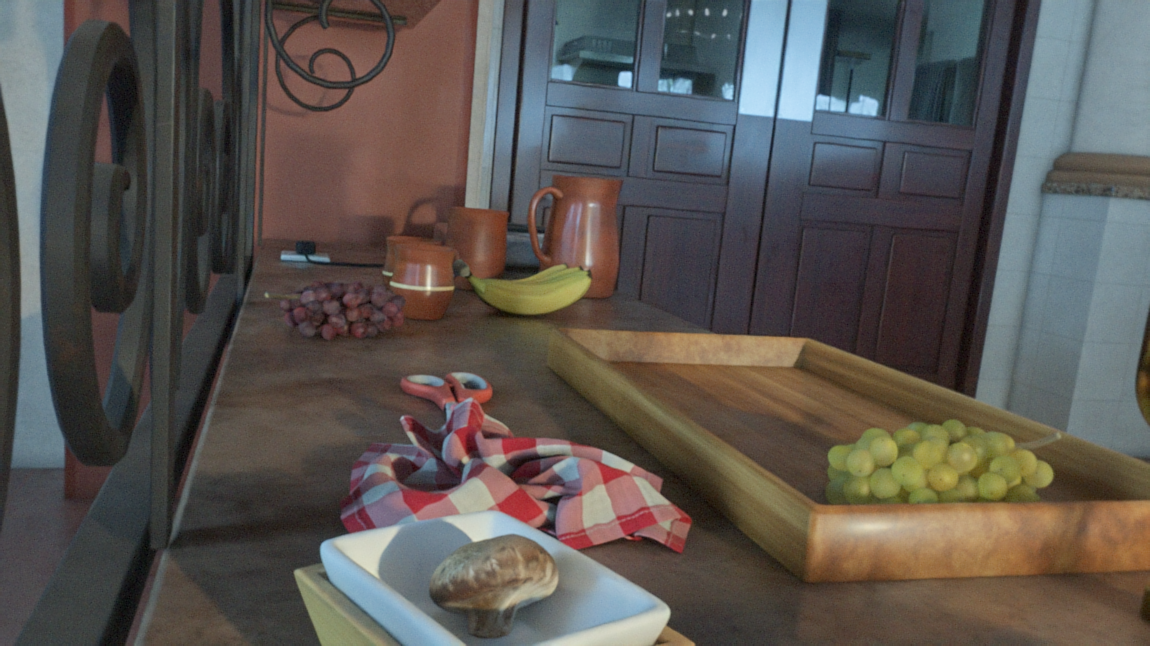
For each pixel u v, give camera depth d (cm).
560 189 151.9
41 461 228.1
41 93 213.3
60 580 44.2
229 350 92.0
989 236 331.9
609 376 78.8
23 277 219.5
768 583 48.4
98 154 198.9
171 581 42.9
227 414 70.0
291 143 208.4
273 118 206.5
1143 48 314.1
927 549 50.3
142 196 51.4
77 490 210.5
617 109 291.7
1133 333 321.5
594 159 293.2
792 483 62.7
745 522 55.0
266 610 41.0
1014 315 342.5
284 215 210.9
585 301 149.3
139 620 160.6
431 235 220.2
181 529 48.7
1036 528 52.0
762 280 315.6
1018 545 51.9
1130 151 319.2
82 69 38.1
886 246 327.0
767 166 310.6
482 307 133.6
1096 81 324.2
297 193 210.7
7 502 205.7
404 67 211.6
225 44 121.7
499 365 95.7
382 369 89.3
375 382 83.9
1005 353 344.6
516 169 287.1
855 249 323.0
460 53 214.2
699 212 306.6
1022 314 343.3
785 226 314.1
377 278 155.2
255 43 173.2
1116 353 321.2
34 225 218.0
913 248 328.9
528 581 34.1
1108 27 320.5
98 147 198.6
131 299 48.6
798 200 313.5
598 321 130.1
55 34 211.9
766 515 52.6
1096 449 66.7
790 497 50.4
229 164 123.2
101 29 40.5
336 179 212.3
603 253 151.9
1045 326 332.7
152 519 45.6
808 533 48.5
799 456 69.3
